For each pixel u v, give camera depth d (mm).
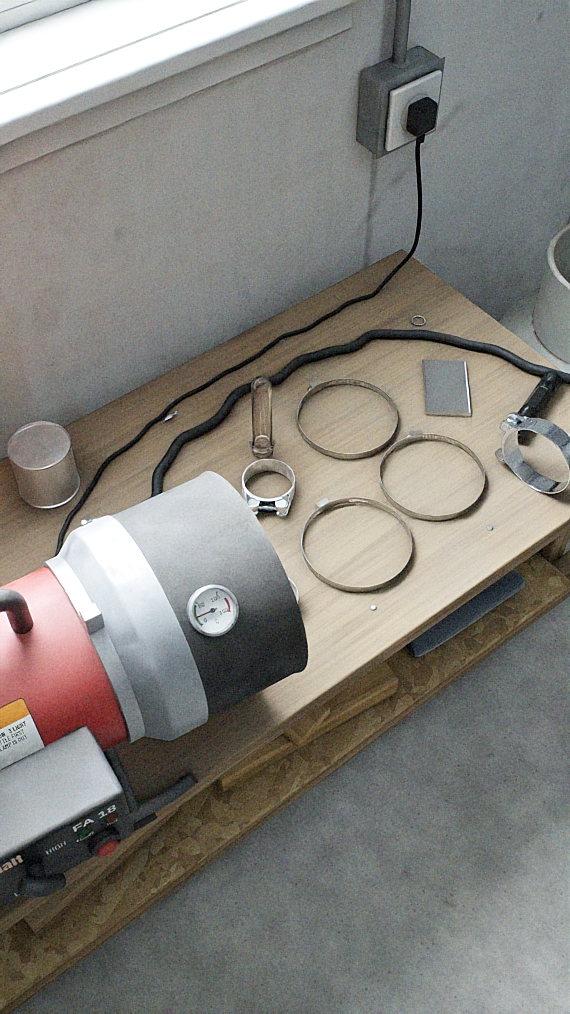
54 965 1231
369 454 1352
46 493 1282
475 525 1288
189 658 915
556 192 1839
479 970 1386
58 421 1421
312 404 1409
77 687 900
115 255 1294
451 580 1239
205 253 1391
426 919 1425
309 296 1590
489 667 1657
